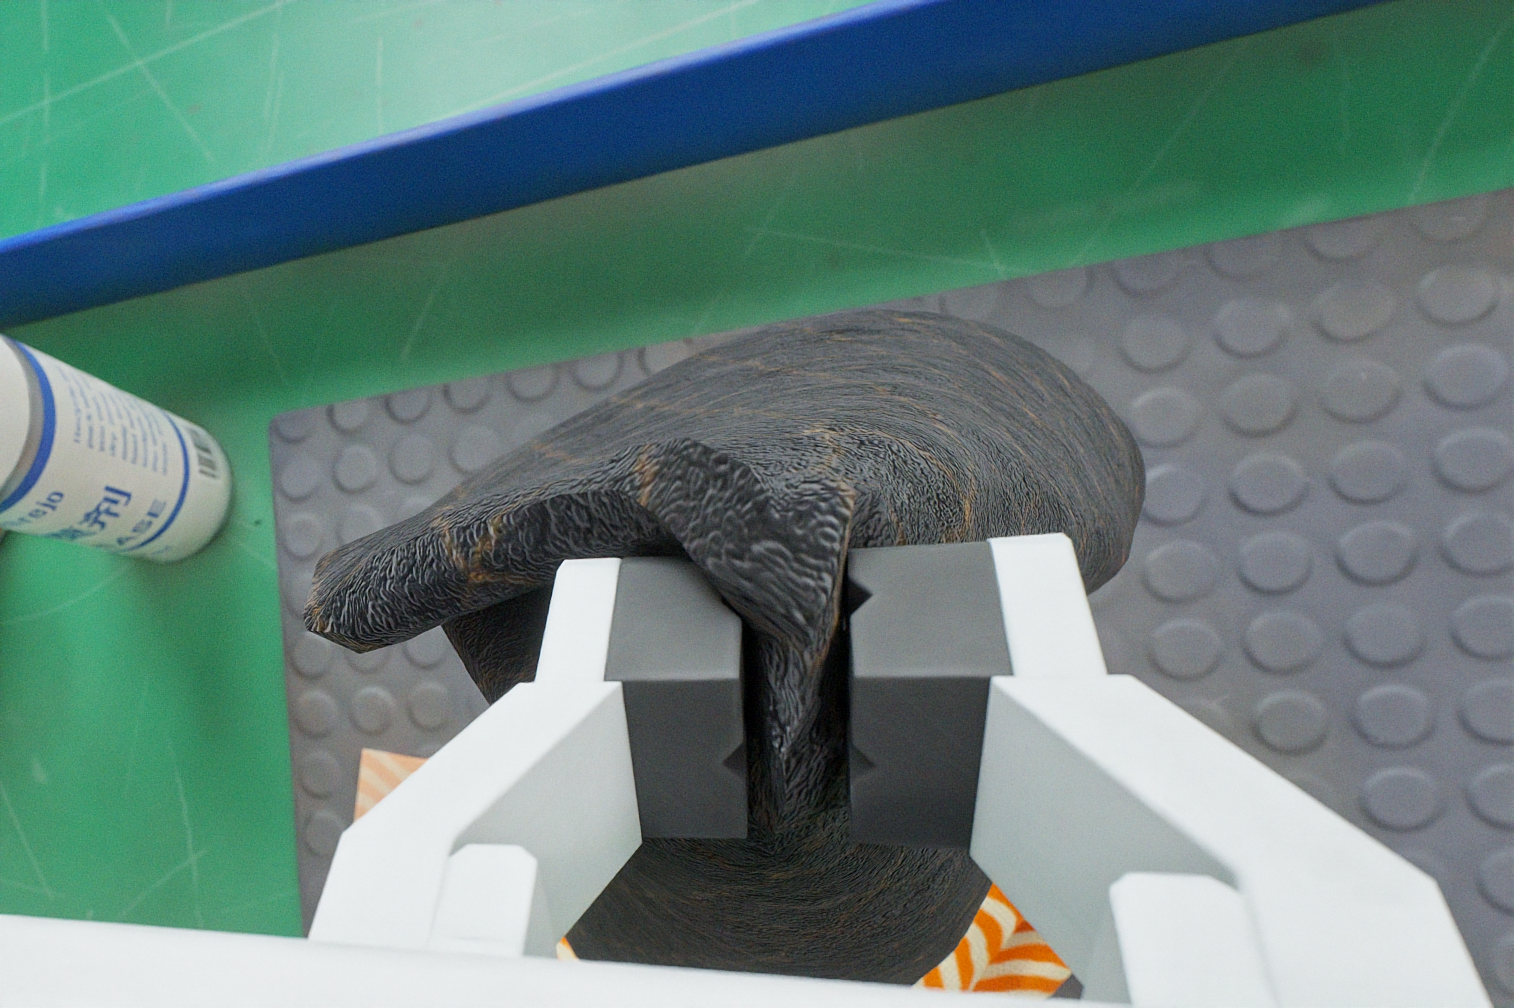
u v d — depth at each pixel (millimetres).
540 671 92
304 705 536
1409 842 385
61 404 420
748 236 467
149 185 1503
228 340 555
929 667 82
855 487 93
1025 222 430
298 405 541
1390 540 388
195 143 1478
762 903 139
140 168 1508
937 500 117
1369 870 62
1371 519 390
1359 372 391
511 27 1324
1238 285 404
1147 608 413
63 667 589
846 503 89
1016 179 431
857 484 96
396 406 520
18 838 599
